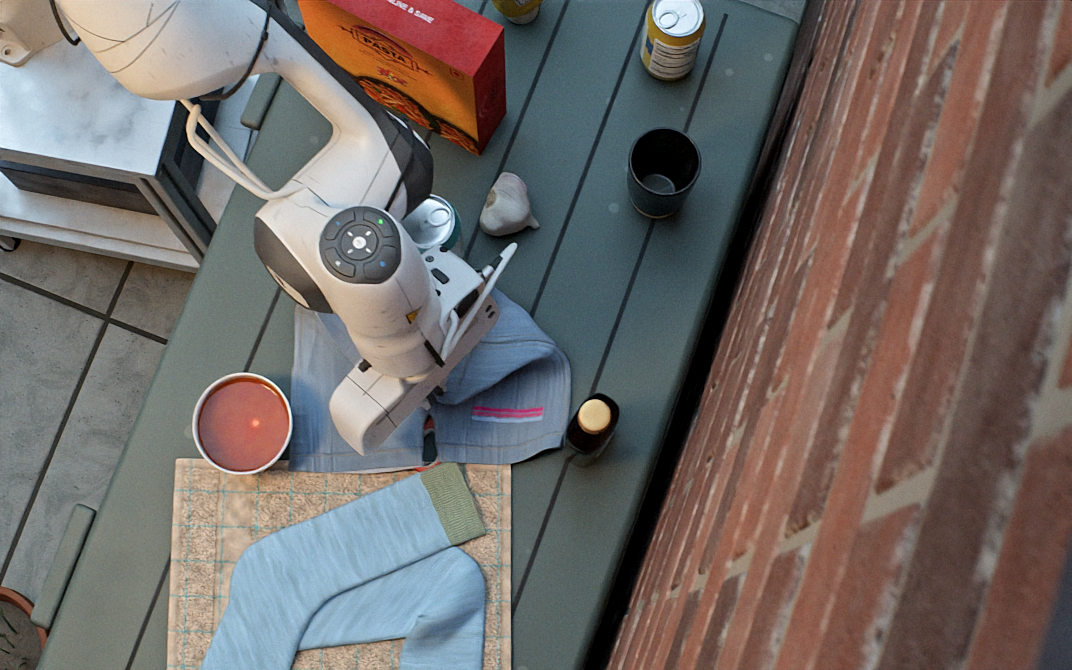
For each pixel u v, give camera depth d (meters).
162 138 1.542
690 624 0.796
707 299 1.453
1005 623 0.250
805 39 1.873
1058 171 0.324
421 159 1.186
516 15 1.487
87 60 1.565
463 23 1.293
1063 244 0.301
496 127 1.490
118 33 0.999
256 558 1.368
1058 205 0.315
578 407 1.422
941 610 0.299
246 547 1.380
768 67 1.514
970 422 0.331
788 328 0.837
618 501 1.399
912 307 0.460
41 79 1.559
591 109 1.500
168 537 1.386
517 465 1.407
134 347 2.055
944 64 0.559
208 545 1.380
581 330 1.441
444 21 1.293
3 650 1.737
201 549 1.379
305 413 1.415
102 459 2.013
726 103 1.503
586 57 1.515
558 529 1.392
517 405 1.419
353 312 1.121
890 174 0.624
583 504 1.398
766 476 0.690
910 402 0.412
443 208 1.315
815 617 0.442
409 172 1.181
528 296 1.449
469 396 1.383
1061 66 0.363
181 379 1.426
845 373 0.550
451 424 1.403
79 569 1.378
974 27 0.517
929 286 0.451
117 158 1.536
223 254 1.458
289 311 1.444
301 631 1.347
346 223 1.101
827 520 0.482
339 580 1.355
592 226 1.468
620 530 1.392
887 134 0.679
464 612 1.343
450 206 1.323
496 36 1.290
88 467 2.010
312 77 1.120
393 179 1.176
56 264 2.085
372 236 1.098
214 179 1.960
